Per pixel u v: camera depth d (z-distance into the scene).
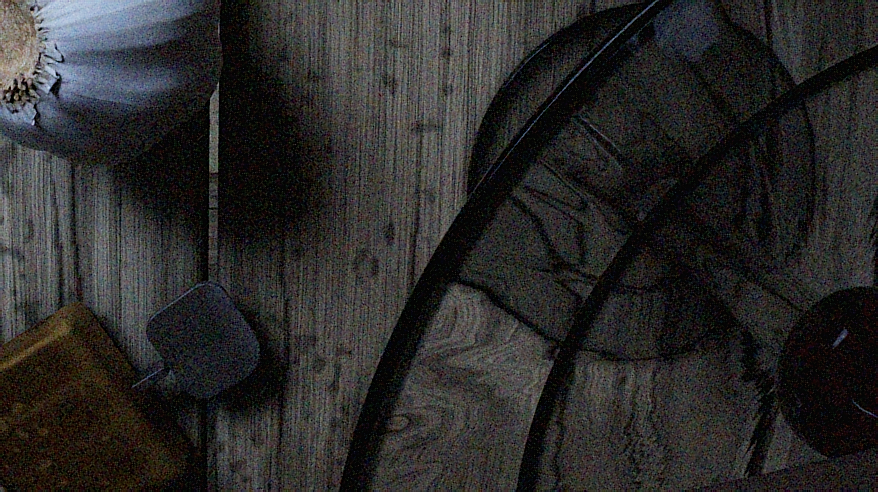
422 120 0.236
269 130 0.238
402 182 0.237
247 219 0.240
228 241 0.241
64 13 0.191
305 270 0.240
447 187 0.237
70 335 0.229
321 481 0.245
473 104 0.235
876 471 0.061
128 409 0.230
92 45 0.190
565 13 0.232
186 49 0.197
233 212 0.240
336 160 0.238
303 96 0.236
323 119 0.237
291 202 0.239
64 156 0.207
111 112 0.196
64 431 0.231
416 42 0.234
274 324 0.242
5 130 0.209
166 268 0.242
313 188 0.238
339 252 0.240
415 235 0.238
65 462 0.231
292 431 0.244
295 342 0.242
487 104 0.235
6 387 0.230
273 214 0.239
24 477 0.232
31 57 0.195
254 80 0.237
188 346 0.234
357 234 0.239
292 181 0.238
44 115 0.199
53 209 0.242
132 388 0.234
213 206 0.455
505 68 0.234
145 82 0.195
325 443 0.244
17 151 0.241
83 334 0.230
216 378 0.234
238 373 0.234
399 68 0.235
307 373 0.243
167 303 0.235
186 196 0.240
